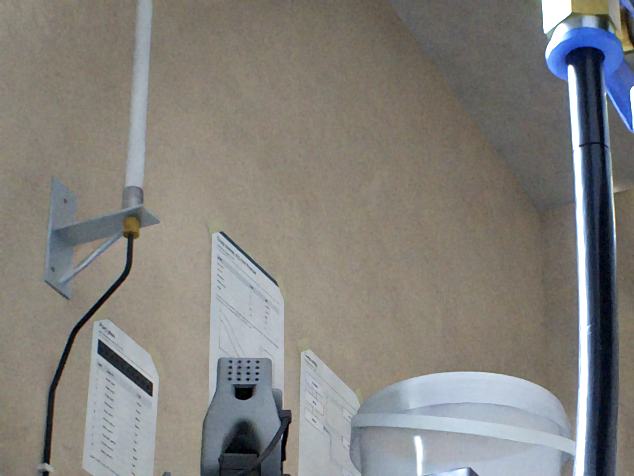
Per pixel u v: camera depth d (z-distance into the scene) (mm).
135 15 2437
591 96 294
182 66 2537
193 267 2451
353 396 2867
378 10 3320
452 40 3489
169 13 2532
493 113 3704
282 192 2769
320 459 2707
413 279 3219
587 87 295
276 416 1656
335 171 2981
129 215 2106
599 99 294
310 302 2786
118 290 2254
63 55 2240
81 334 2153
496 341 3580
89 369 2155
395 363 3062
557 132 3769
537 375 3785
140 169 2137
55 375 2064
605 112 294
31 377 2037
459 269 3458
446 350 3305
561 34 297
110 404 2182
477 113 3703
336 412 2794
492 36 3481
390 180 3208
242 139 2673
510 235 3800
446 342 3313
